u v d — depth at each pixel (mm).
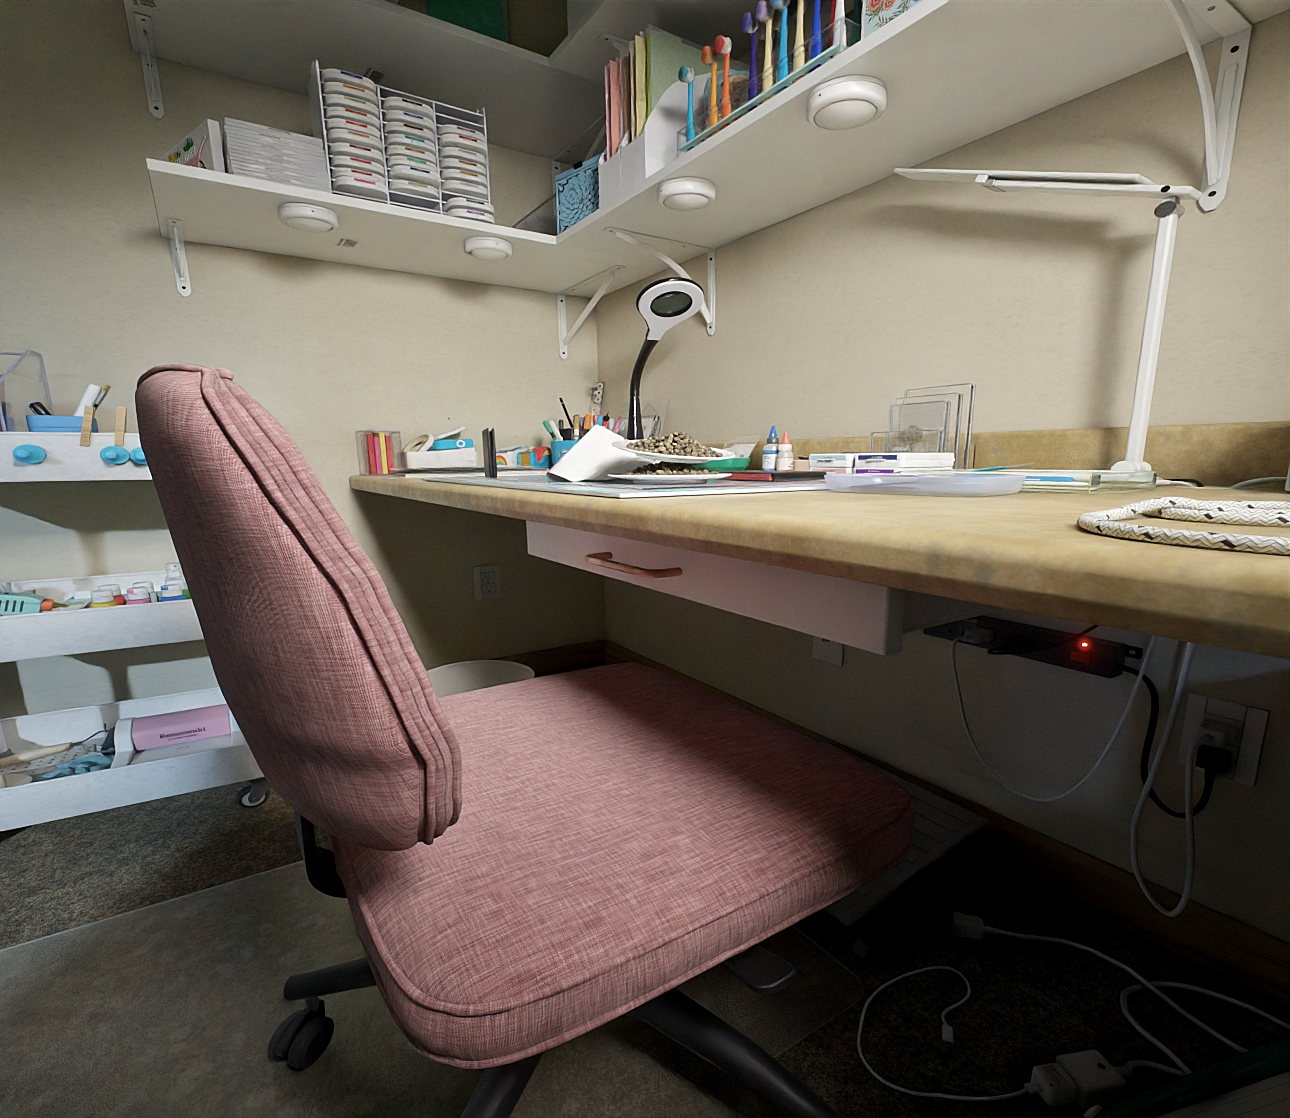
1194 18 639
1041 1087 618
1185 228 713
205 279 1293
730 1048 559
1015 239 858
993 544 274
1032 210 836
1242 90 660
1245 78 659
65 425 975
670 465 693
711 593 497
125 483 1280
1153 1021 704
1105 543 251
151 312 1257
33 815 984
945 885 852
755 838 476
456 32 1139
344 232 1224
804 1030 696
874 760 1157
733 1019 710
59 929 853
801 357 1184
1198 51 617
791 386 1212
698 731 660
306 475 279
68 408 1217
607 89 1119
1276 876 720
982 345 911
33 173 1140
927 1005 726
